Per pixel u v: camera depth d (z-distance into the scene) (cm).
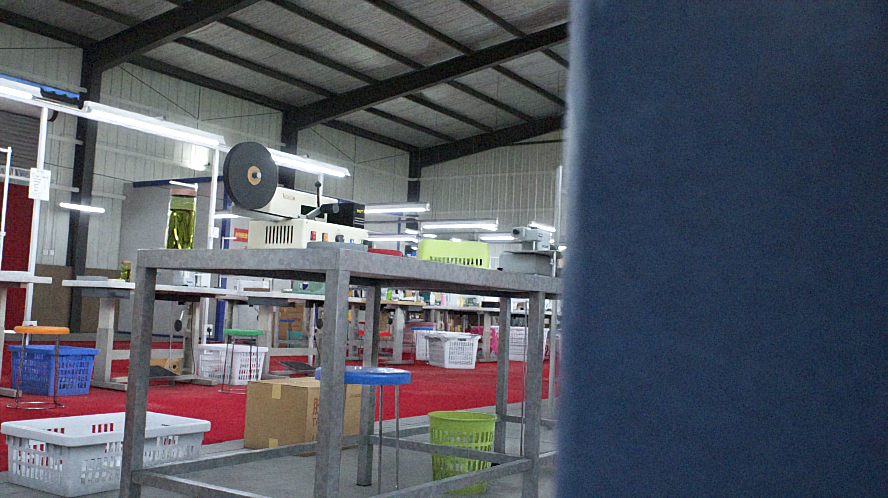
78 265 1548.0
